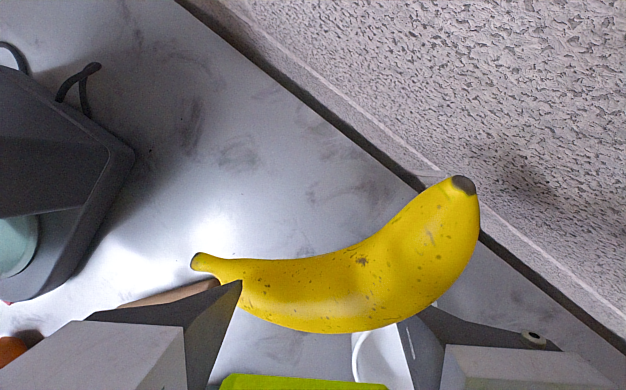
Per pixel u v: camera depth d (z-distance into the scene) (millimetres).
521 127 94
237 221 315
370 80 151
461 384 68
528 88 76
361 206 299
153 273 333
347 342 316
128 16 304
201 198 317
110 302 343
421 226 79
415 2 77
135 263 334
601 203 101
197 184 316
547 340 83
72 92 320
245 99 300
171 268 330
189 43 300
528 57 67
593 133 74
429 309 107
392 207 296
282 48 224
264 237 314
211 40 298
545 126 85
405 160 267
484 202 205
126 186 325
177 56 303
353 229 302
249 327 327
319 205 304
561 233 153
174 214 322
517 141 103
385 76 134
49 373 64
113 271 338
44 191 231
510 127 99
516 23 62
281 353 326
